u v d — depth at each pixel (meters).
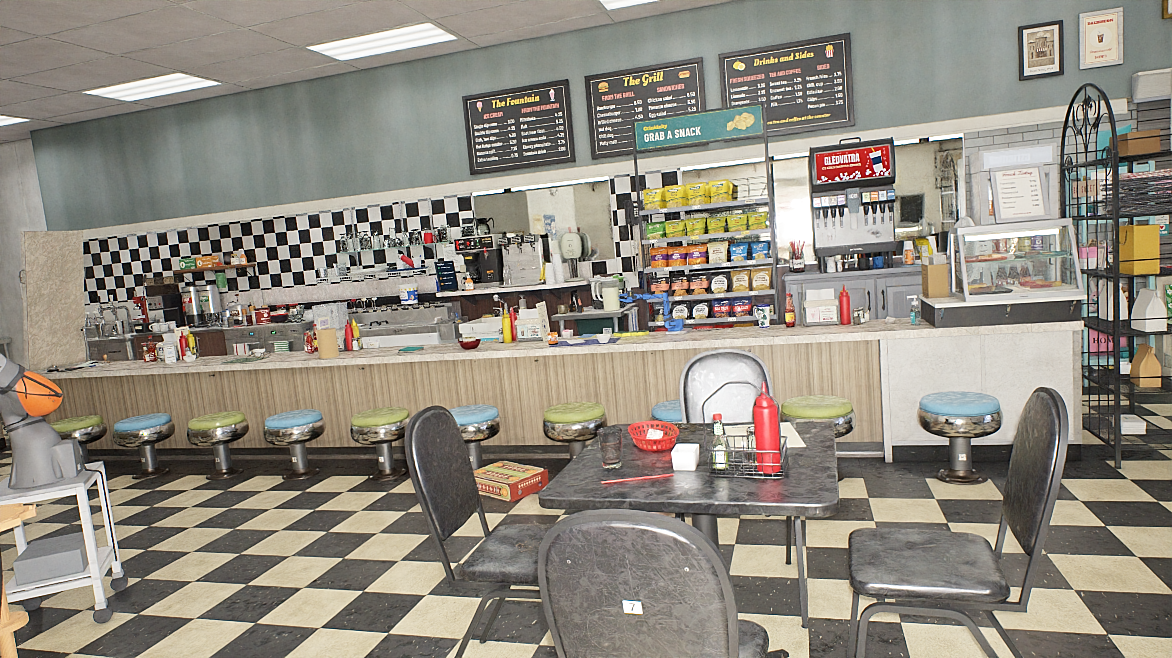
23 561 3.029
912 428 4.144
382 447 4.811
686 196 6.231
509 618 2.824
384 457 4.819
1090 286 5.508
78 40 5.380
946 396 3.857
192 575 3.522
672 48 6.077
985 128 5.502
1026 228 3.913
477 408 4.668
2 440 6.928
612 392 4.757
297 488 4.773
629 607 1.355
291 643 2.789
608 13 5.911
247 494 4.744
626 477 2.030
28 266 5.916
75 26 5.088
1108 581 2.683
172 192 7.732
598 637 1.405
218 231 7.963
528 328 5.113
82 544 3.153
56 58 5.741
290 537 3.904
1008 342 3.945
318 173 7.198
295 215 7.657
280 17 5.294
